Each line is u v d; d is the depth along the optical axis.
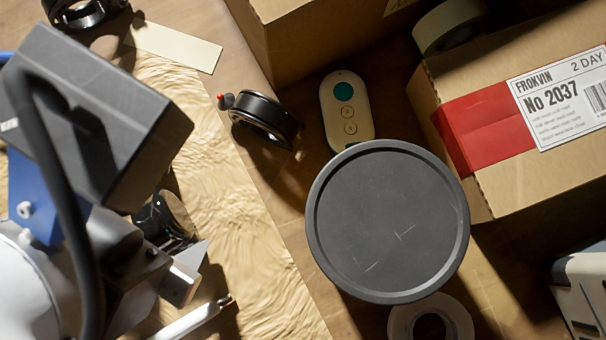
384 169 0.274
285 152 0.361
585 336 0.315
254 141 0.362
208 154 0.359
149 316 0.338
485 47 0.316
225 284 0.342
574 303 0.312
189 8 0.380
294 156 0.360
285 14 0.268
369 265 0.265
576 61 0.315
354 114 0.354
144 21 0.376
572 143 0.306
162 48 0.373
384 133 0.365
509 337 0.340
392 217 0.270
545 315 0.343
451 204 0.272
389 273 0.264
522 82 0.312
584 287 0.292
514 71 0.314
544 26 0.320
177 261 0.282
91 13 0.375
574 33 0.320
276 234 0.349
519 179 0.301
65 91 0.173
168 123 0.177
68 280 0.194
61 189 0.130
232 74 0.371
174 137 0.188
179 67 0.370
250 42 0.351
